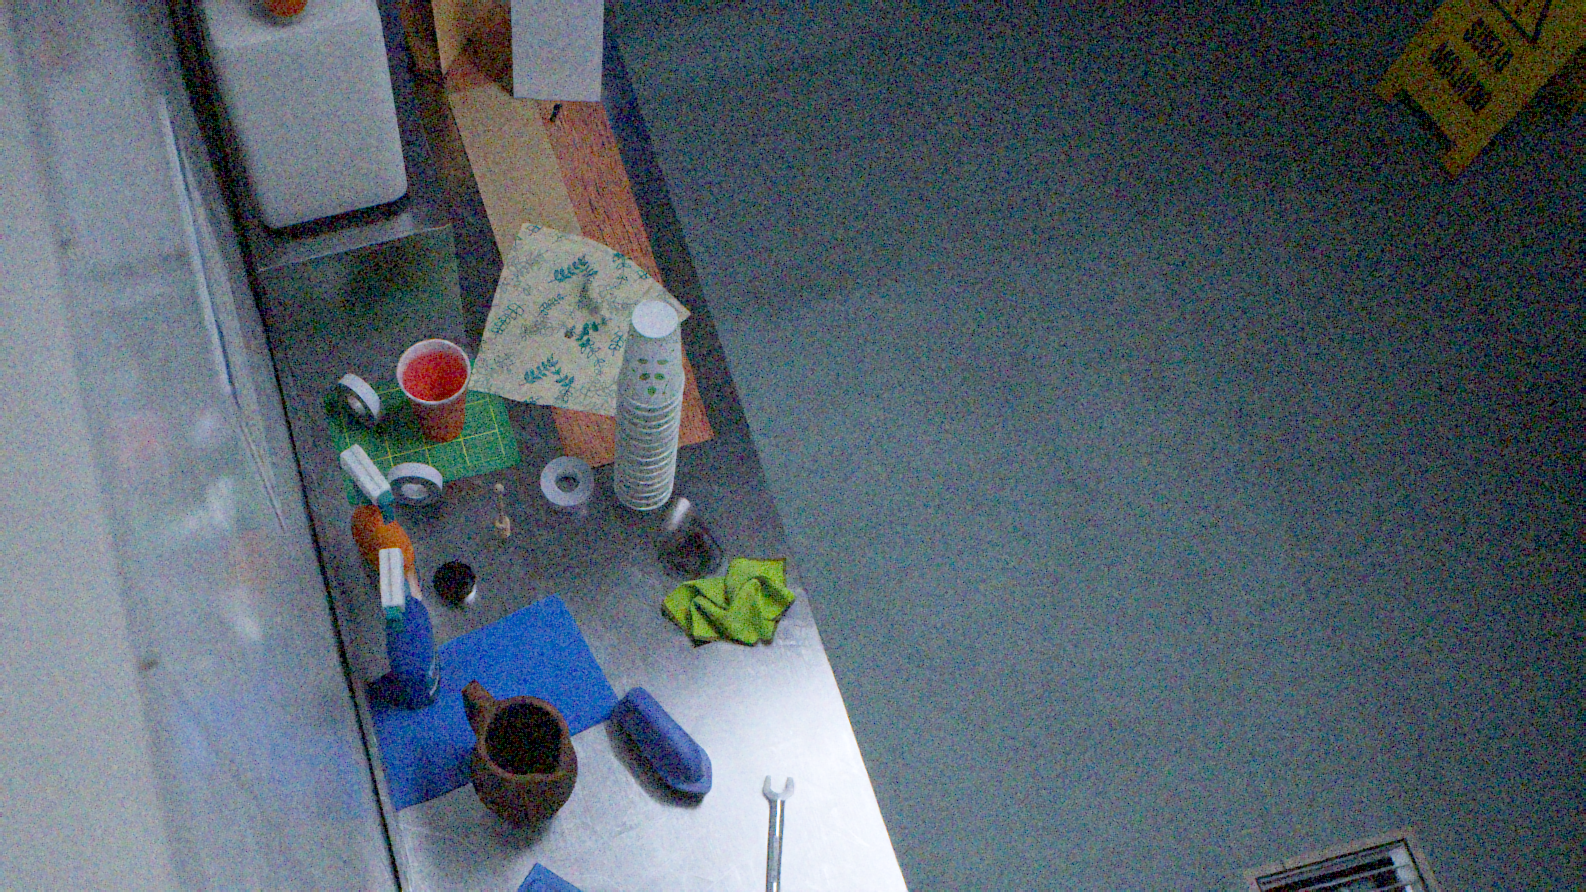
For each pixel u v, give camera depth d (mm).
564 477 1843
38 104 597
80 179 634
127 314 671
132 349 659
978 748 2632
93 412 555
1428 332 2856
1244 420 2809
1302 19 3075
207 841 533
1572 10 2663
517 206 1953
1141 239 2929
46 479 458
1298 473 2775
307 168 1615
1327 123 3000
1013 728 2641
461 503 1836
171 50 1421
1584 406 2804
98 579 497
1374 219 2932
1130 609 2703
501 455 1850
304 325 1802
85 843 394
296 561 1341
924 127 3016
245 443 1122
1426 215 2932
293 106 1529
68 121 642
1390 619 2687
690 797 1720
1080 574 2725
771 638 1764
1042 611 2705
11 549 395
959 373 2851
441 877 1699
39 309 514
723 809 1715
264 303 1819
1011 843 2581
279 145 1574
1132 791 2604
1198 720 2639
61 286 567
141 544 554
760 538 1814
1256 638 2682
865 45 3078
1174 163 2979
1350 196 2948
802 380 2853
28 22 609
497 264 1935
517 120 1992
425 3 1938
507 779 1543
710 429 1855
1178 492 2769
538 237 1935
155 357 730
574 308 1905
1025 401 2830
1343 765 2610
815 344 2875
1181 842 2575
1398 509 2750
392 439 1860
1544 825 2572
